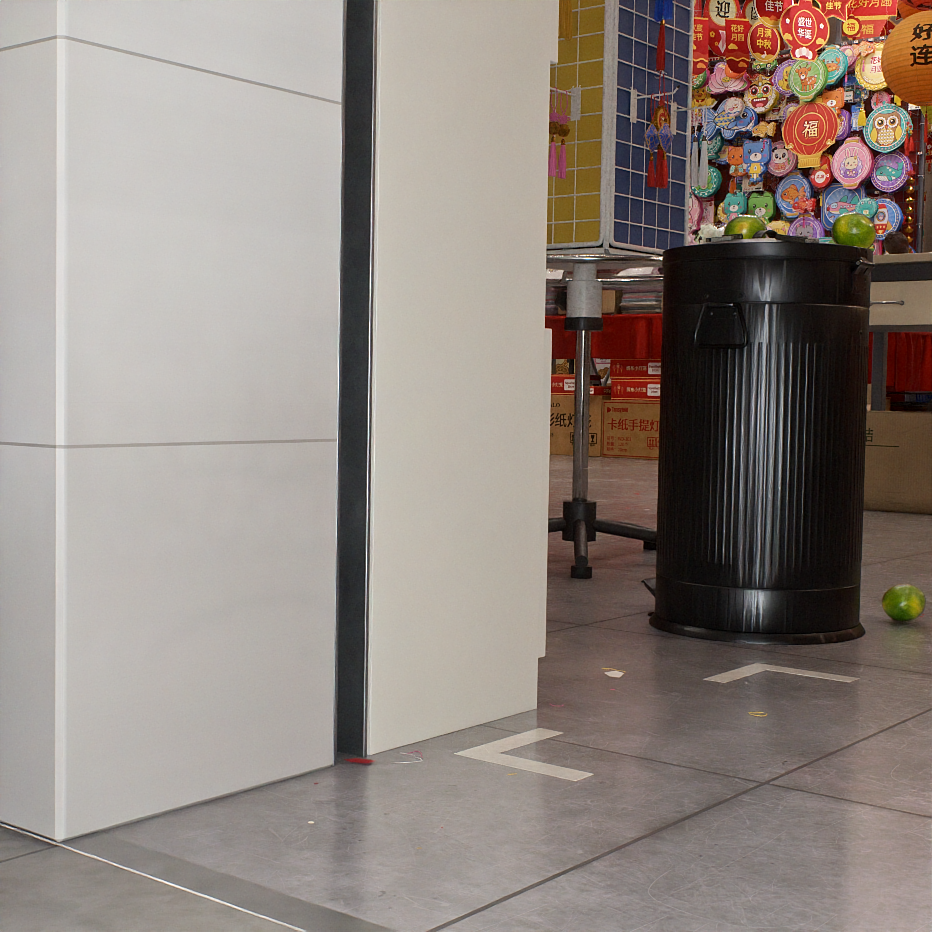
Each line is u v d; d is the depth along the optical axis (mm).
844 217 2102
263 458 1219
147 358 1117
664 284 2112
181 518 1152
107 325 1086
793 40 8778
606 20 2679
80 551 1077
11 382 1093
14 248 1085
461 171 1416
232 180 1177
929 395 10779
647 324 7232
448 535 1427
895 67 6500
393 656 1371
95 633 1091
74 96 1053
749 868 1050
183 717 1163
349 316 1337
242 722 1214
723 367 1997
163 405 1132
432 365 1396
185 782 1168
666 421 2092
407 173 1353
